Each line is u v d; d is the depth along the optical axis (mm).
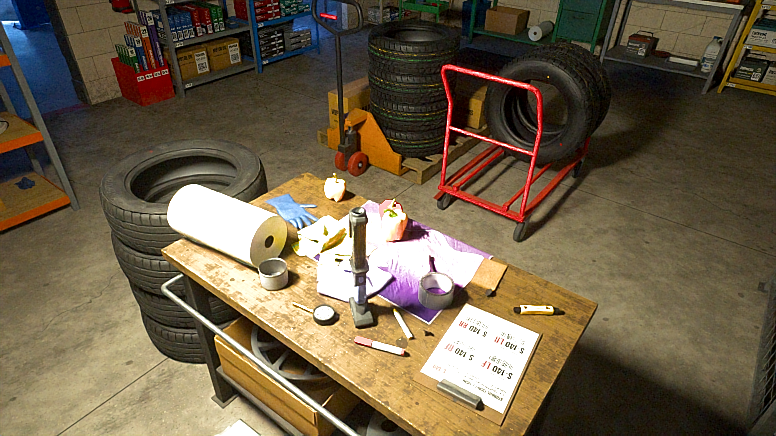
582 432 1956
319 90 4905
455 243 1634
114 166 1967
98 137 3939
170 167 2225
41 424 1932
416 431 1098
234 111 4429
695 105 4810
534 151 2579
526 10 6199
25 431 1907
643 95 5002
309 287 1449
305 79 5150
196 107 4479
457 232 3020
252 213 1458
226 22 4865
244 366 1702
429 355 1251
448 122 2833
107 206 1776
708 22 5276
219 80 5057
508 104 3447
